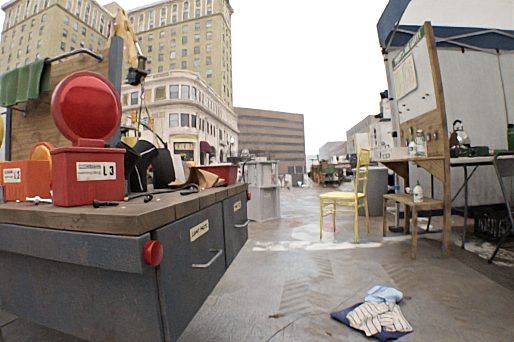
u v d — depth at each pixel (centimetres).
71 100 51.2
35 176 62.6
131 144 118.9
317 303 126.4
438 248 183.1
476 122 239.7
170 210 50.7
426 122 185.3
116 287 44.8
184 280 54.2
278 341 96.8
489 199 236.2
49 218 42.9
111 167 58.2
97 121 56.7
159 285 44.9
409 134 219.9
